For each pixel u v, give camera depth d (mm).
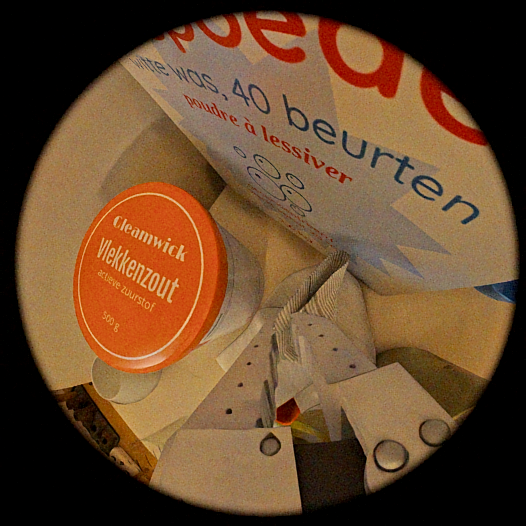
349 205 81
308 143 63
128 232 124
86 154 136
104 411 1266
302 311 110
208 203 277
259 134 80
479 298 167
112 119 137
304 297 116
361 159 53
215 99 76
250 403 59
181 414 219
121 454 1131
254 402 60
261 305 216
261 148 90
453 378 95
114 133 144
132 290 117
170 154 194
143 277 116
